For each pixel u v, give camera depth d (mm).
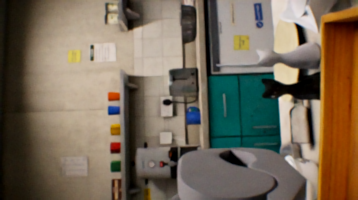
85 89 2602
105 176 2523
